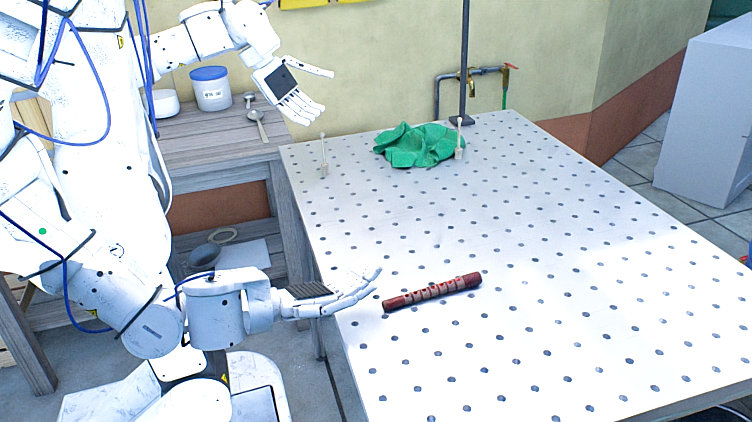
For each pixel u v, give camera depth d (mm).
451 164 1340
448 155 1358
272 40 1138
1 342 1867
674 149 2664
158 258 833
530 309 878
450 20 2191
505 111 1628
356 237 1081
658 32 3015
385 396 744
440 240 1058
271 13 1970
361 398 751
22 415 1743
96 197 756
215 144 1665
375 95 2254
